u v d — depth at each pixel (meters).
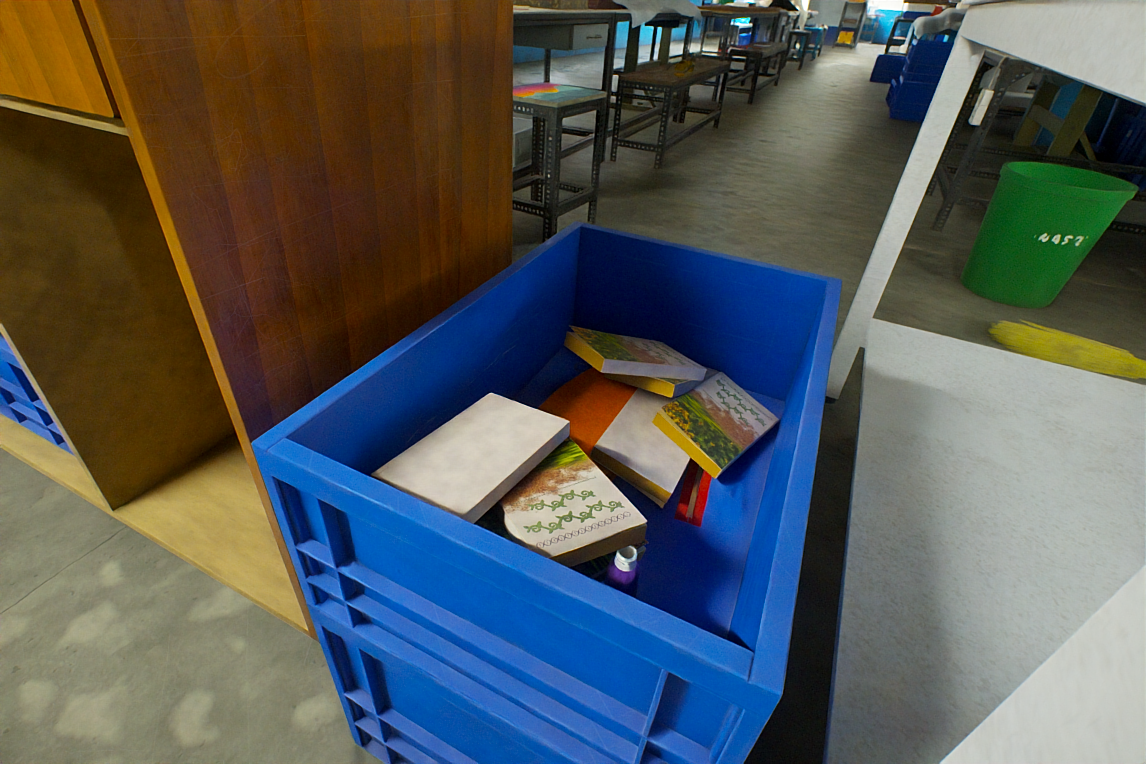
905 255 2.297
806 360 0.663
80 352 0.775
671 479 0.659
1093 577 0.723
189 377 0.933
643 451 0.683
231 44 0.416
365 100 0.546
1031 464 0.901
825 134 4.404
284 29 0.450
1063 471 0.891
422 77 0.608
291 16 0.452
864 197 2.978
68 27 0.357
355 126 0.544
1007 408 1.027
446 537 0.365
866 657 0.617
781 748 0.748
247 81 0.435
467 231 0.775
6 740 0.708
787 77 7.756
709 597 0.565
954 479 0.862
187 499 0.909
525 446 0.537
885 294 1.969
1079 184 1.922
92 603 0.866
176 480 0.941
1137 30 0.268
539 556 0.354
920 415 0.995
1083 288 2.109
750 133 4.275
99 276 0.769
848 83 7.538
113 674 0.781
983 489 0.847
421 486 0.486
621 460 0.661
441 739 0.602
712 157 3.553
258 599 0.771
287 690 0.776
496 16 0.694
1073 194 1.700
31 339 0.720
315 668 0.802
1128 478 0.885
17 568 0.908
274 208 0.489
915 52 4.907
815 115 5.154
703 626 0.538
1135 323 1.883
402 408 0.568
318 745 0.722
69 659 0.794
